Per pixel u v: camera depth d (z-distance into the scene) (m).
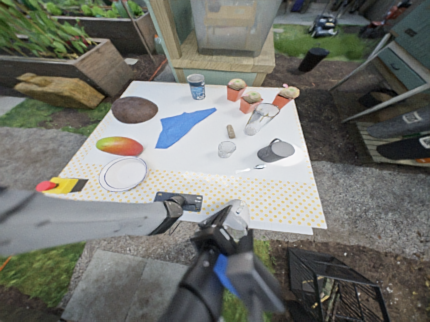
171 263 0.808
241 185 0.362
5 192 0.087
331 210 0.958
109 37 2.027
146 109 0.466
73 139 1.315
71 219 0.103
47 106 1.576
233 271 0.100
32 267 0.809
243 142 0.435
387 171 1.109
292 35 2.595
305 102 1.570
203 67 0.544
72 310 0.711
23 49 1.410
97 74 1.409
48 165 1.168
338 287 0.736
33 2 0.902
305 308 0.622
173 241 0.870
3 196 0.084
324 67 1.971
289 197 0.344
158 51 2.293
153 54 2.231
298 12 3.332
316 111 1.489
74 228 0.105
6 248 0.080
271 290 0.087
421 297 0.727
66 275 0.788
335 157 1.183
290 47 2.074
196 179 0.372
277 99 0.459
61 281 0.775
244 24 0.431
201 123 0.481
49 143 1.292
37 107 1.568
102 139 0.296
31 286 0.765
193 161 0.401
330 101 1.575
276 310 0.082
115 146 0.308
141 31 1.882
